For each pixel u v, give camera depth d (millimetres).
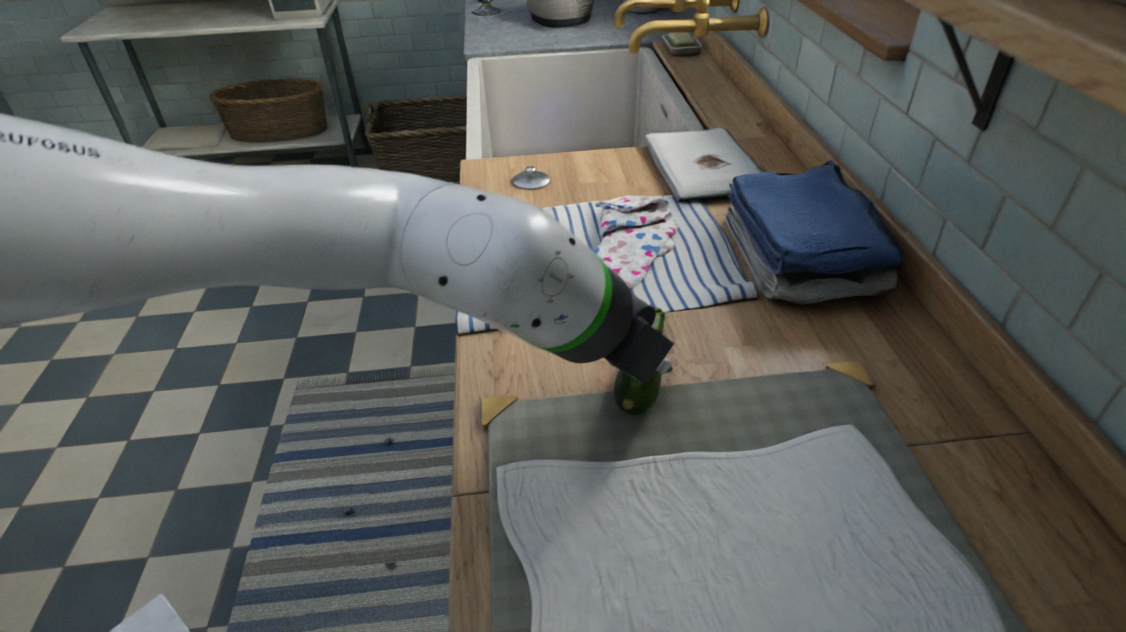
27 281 357
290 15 2620
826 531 638
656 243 1011
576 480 691
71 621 1522
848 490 674
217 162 3336
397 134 2916
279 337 2278
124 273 398
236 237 451
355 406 2012
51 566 1631
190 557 1640
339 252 512
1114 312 642
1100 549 625
